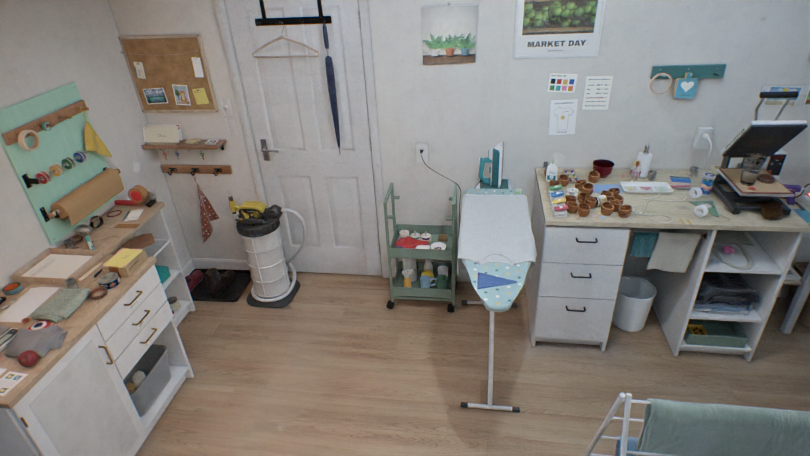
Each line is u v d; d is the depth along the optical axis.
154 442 2.604
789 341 2.954
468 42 2.775
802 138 2.783
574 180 2.914
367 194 3.394
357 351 3.081
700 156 2.918
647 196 2.707
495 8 2.686
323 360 3.032
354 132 3.178
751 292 2.670
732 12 2.530
